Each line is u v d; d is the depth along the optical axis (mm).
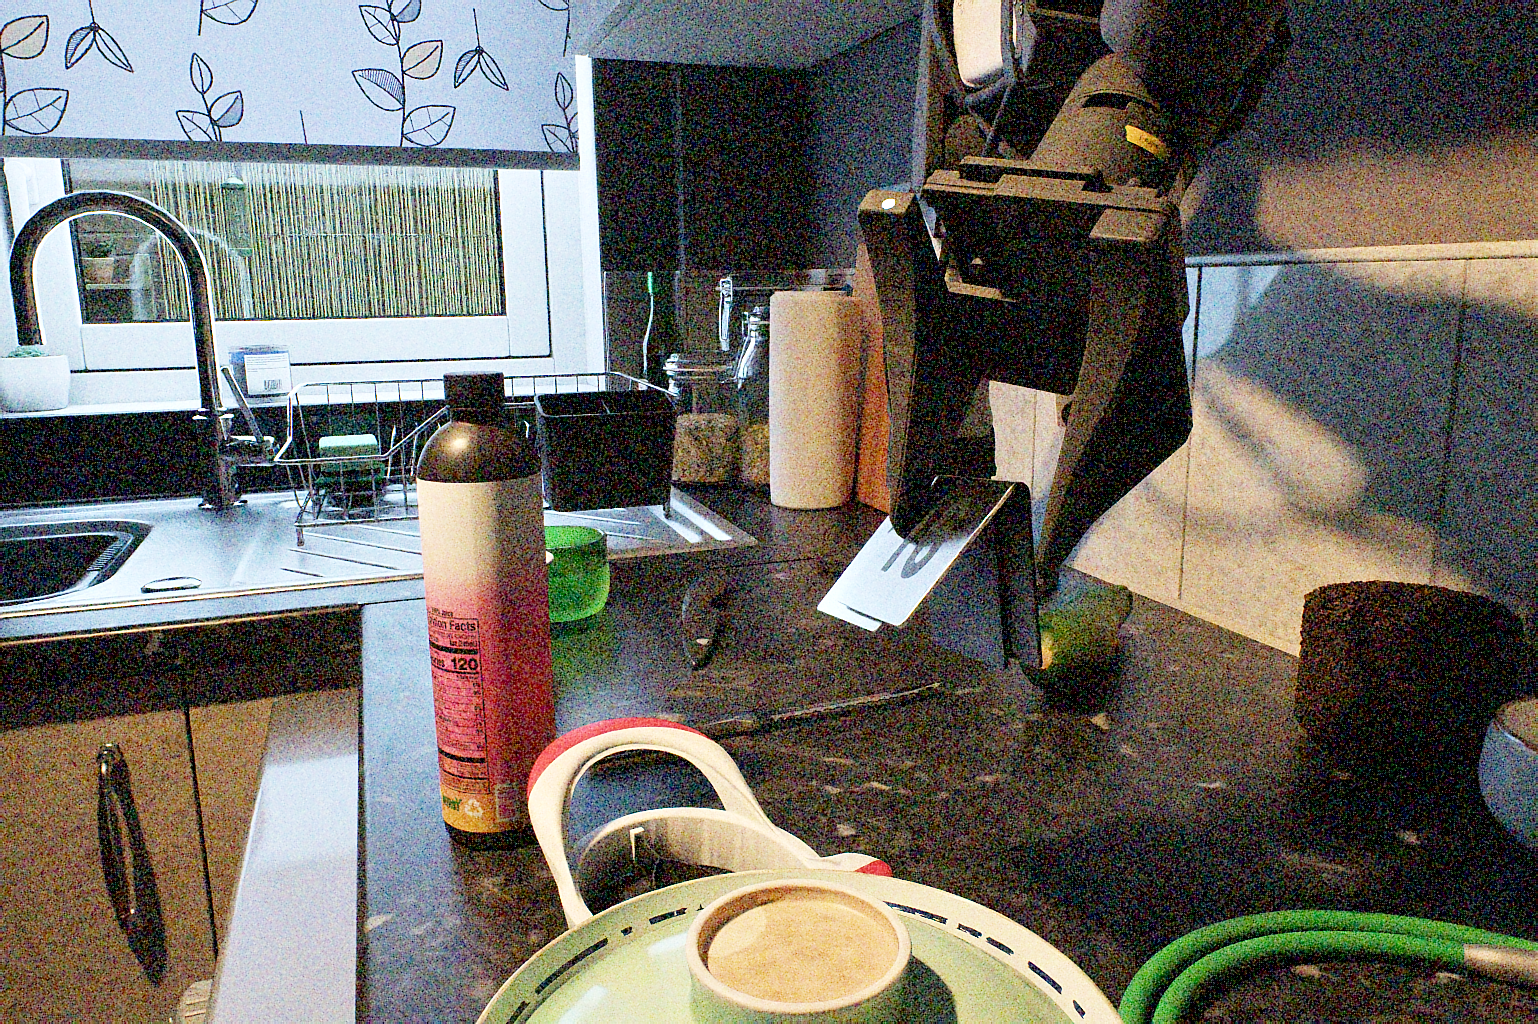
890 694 653
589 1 1201
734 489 1347
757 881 331
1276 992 388
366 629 813
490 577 466
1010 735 610
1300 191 715
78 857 858
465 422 467
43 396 1337
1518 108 577
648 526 1189
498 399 471
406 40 1380
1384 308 653
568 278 1605
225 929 550
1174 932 424
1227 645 755
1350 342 678
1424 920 415
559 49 1441
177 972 900
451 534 462
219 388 1264
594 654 751
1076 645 627
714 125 1453
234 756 885
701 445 1347
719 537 1100
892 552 411
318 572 1002
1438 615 544
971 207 377
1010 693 672
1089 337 353
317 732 788
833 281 1414
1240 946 399
